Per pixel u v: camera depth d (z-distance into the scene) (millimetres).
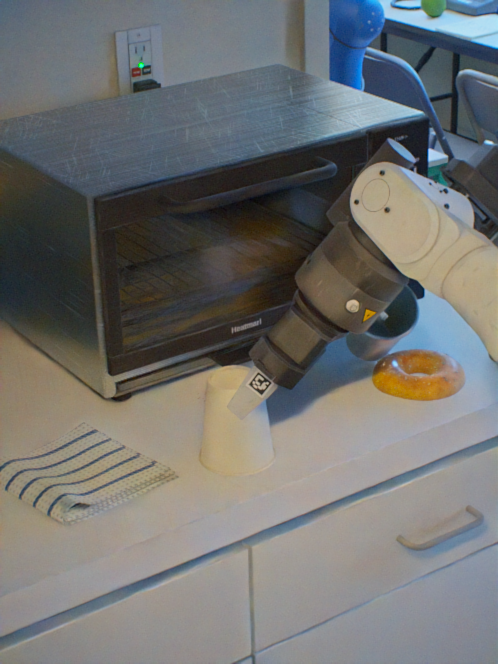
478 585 1660
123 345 1499
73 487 1378
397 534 1544
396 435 1475
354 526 1499
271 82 1785
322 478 1418
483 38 3694
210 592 1410
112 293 1467
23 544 1311
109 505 1364
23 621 1262
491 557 1655
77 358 1557
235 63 1962
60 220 1497
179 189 1470
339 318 1321
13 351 1683
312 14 1993
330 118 1637
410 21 3890
